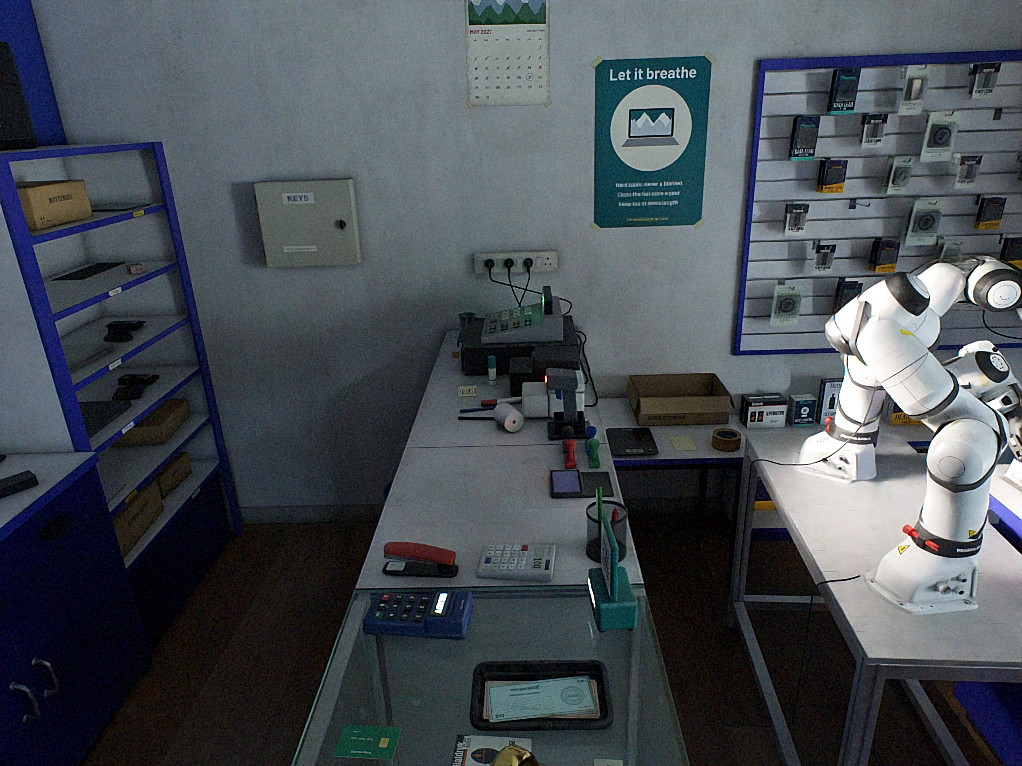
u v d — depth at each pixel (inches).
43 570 73.09
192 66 100.20
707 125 101.98
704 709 85.45
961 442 51.25
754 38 97.70
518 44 98.42
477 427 78.22
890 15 96.37
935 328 62.13
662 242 108.44
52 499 74.70
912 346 54.78
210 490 117.04
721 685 88.91
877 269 105.05
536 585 51.72
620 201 106.19
